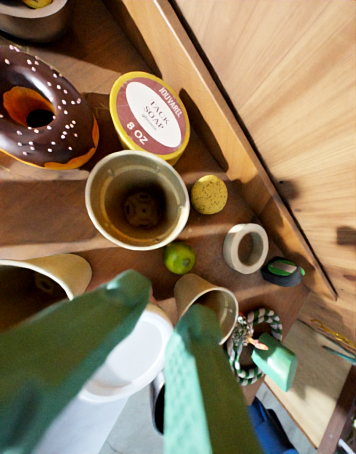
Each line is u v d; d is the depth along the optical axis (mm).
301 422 754
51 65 138
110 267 180
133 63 167
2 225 136
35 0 124
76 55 145
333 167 153
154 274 206
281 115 146
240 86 149
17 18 105
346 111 116
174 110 158
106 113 161
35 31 117
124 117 138
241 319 225
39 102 124
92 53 150
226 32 124
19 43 128
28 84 111
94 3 146
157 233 151
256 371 321
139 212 184
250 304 306
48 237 151
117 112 135
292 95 129
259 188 215
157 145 154
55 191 150
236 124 169
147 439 1227
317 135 140
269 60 121
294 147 162
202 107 170
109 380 104
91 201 98
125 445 1144
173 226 141
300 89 123
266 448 691
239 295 288
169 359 52
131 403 1126
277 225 260
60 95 115
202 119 183
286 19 101
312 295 488
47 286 156
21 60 104
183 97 176
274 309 347
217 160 226
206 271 246
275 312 350
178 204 141
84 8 144
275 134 164
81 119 124
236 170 216
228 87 157
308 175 177
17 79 108
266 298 328
